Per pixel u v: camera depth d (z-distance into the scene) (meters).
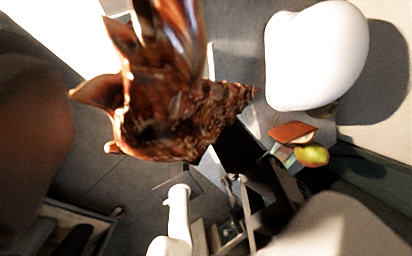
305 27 0.209
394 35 0.265
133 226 1.647
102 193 1.301
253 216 0.053
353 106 0.432
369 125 0.429
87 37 0.218
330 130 0.529
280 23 0.270
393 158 0.434
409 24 0.242
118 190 1.339
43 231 0.976
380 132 0.414
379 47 0.293
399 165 0.420
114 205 1.412
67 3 0.196
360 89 0.381
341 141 0.570
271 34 0.279
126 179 1.306
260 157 0.068
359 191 1.073
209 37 0.267
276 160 0.065
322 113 0.372
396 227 0.861
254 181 0.064
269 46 0.279
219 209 2.019
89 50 0.226
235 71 0.313
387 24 0.263
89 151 1.084
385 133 0.403
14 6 0.184
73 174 1.133
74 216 1.119
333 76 0.209
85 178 1.180
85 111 0.949
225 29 0.268
